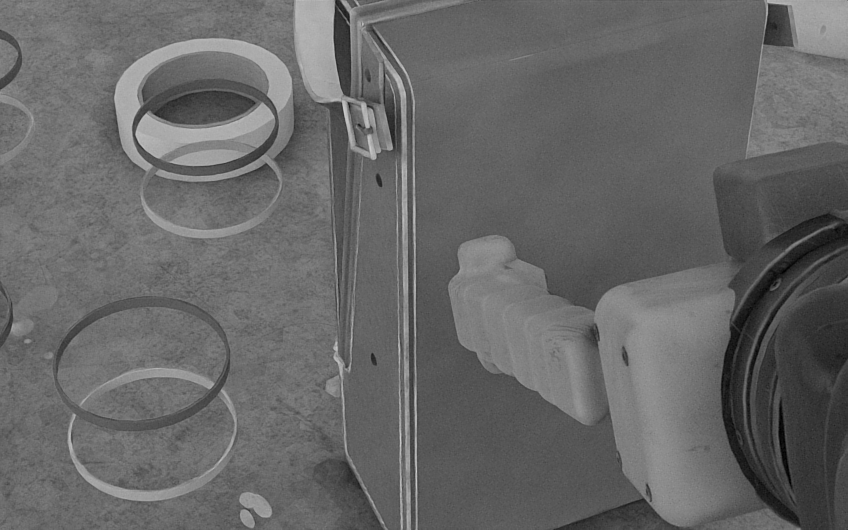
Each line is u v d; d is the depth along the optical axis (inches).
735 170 14.38
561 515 31.79
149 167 40.44
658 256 28.14
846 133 41.78
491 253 19.39
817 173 13.67
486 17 24.85
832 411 10.14
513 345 17.17
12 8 46.05
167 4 46.10
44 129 41.87
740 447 13.46
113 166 40.74
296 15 25.13
